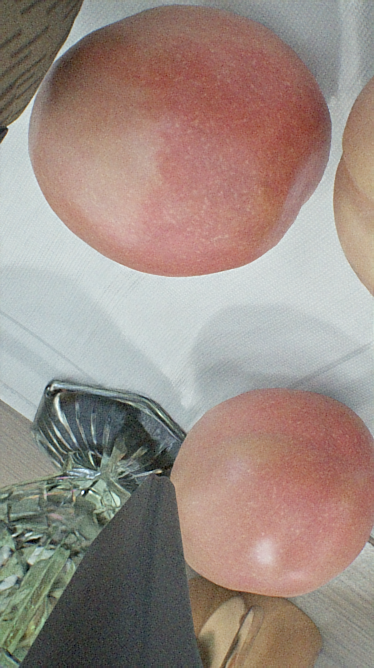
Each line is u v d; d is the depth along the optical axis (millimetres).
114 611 104
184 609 104
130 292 444
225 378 456
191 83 287
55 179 304
